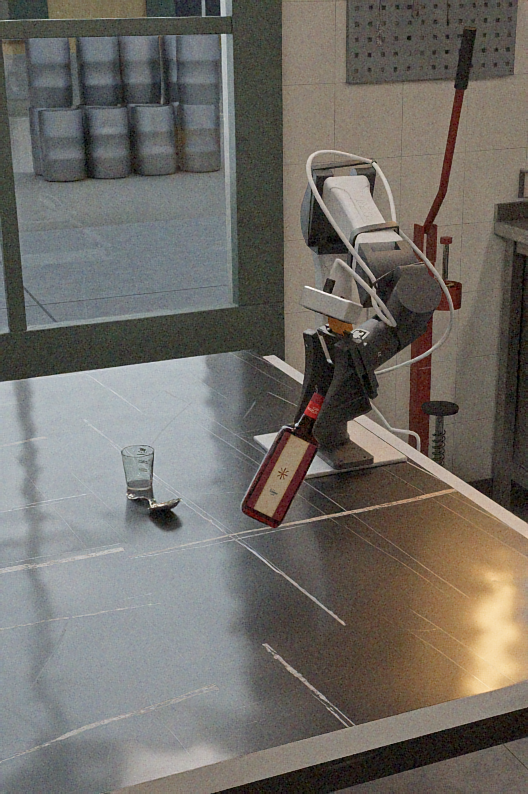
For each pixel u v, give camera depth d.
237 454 1.902
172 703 1.232
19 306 2.851
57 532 1.633
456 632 1.360
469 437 3.539
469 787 2.364
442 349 3.408
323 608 1.418
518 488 3.668
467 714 1.244
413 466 1.842
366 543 1.584
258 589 1.466
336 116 3.068
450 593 1.449
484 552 1.554
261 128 2.943
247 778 1.156
